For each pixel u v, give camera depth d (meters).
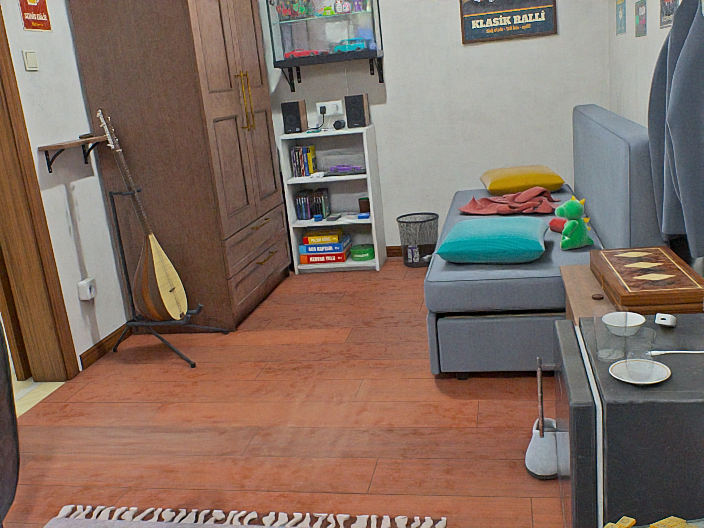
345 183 4.444
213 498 2.050
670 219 2.169
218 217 3.298
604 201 2.771
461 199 3.934
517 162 4.228
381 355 2.964
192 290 3.426
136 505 2.055
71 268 3.120
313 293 3.931
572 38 3.982
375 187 4.251
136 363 3.168
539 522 1.788
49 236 2.967
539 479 1.971
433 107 4.238
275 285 4.145
